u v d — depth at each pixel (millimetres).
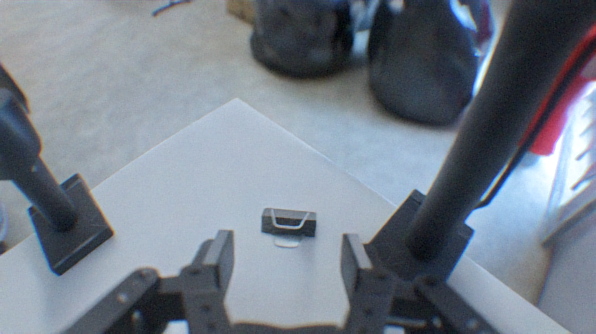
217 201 209
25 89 1538
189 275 112
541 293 844
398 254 174
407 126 1349
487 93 98
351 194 216
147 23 2018
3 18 2364
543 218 1042
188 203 207
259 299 168
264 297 169
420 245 164
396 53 1147
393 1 1094
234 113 266
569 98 934
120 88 1495
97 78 1568
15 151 121
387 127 1339
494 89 94
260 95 1452
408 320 110
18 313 147
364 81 1555
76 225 177
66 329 73
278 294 170
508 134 99
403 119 1378
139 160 230
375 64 1293
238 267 180
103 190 211
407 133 1320
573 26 66
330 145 1258
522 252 949
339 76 1573
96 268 172
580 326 595
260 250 188
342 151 1239
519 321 154
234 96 1444
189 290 103
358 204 211
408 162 1213
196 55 1688
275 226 192
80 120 1336
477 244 978
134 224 194
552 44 71
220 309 87
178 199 209
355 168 1185
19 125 121
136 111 1373
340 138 1285
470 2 953
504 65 87
